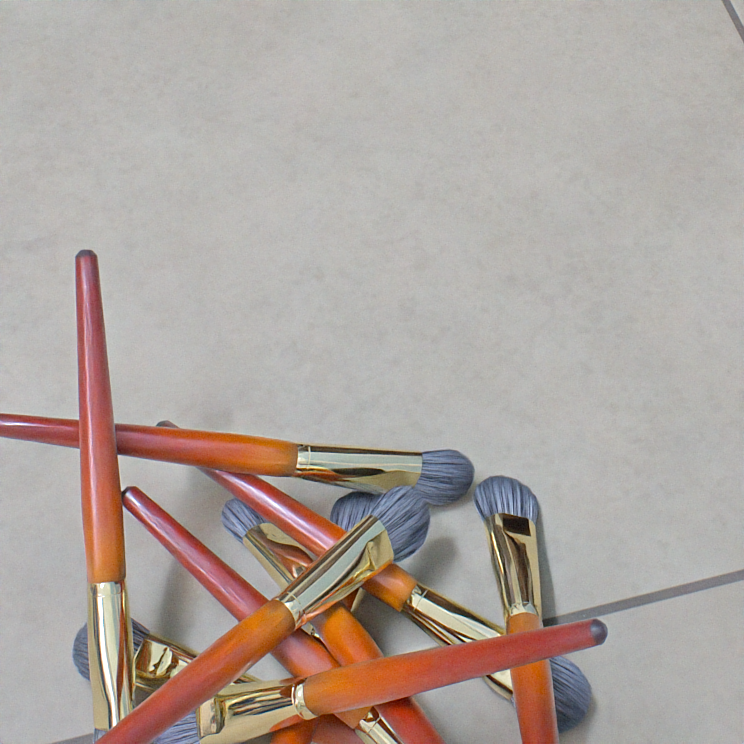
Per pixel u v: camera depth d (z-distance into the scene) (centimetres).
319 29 75.6
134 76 73.4
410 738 49.0
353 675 49.7
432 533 59.3
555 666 54.5
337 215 68.6
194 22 75.7
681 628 57.2
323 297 65.9
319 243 67.6
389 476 58.1
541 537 59.3
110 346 64.1
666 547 59.2
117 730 47.5
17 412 62.1
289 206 68.8
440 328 65.1
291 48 74.7
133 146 70.8
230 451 55.7
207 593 57.6
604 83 73.8
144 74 73.5
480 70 74.1
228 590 52.8
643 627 57.2
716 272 67.2
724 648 56.8
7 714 54.7
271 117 72.0
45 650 56.1
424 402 62.9
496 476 59.9
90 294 53.5
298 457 56.7
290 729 51.8
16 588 57.6
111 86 73.0
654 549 59.1
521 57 74.7
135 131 71.3
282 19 75.9
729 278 67.0
